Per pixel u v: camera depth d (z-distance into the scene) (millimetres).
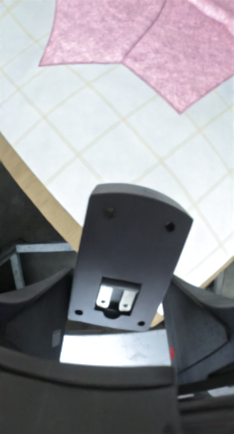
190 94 266
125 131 272
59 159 271
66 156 271
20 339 59
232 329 51
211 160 284
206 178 287
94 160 274
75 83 257
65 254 1125
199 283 308
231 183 290
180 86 264
